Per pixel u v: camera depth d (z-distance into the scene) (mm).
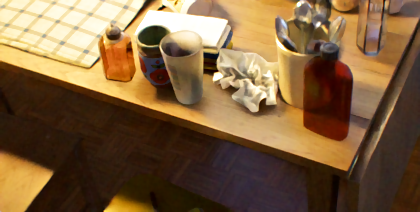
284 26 1261
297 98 1328
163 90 1425
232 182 2176
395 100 1373
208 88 1416
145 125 2400
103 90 1443
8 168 1709
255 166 2215
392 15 1533
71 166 1769
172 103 1394
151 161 2274
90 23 1609
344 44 1477
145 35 1390
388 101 1373
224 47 1433
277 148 1278
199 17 1468
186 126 1373
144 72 1392
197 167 2236
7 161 1727
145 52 1346
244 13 1592
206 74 1449
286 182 2155
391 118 1371
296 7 1304
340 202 2080
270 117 1338
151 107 1391
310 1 1601
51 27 1609
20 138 1782
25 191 1649
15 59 1548
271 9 1593
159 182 1629
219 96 1396
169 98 1406
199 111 1369
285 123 1323
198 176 2207
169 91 1421
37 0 1698
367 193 1335
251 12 1592
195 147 2301
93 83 1463
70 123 2444
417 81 1577
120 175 2243
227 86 1396
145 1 1639
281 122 1325
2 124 1827
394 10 1527
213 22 1451
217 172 2212
